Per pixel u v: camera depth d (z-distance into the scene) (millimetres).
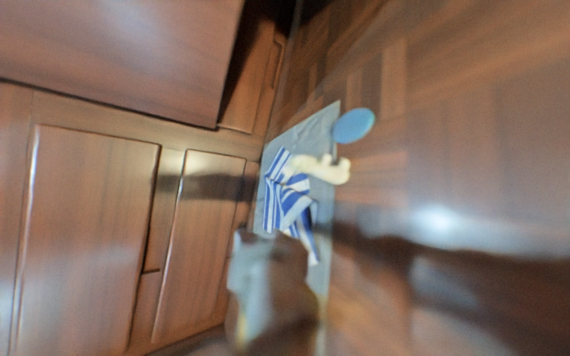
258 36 391
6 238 263
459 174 102
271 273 76
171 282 396
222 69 200
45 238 273
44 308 289
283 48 450
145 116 324
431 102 122
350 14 224
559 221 72
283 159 333
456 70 112
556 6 81
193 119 283
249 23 374
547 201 75
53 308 295
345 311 155
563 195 72
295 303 60
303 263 121
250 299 75
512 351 76
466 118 104
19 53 164
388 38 164
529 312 74
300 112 306
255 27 383
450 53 117
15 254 271
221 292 500
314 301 177
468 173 99
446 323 96
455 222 100
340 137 193
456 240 98
